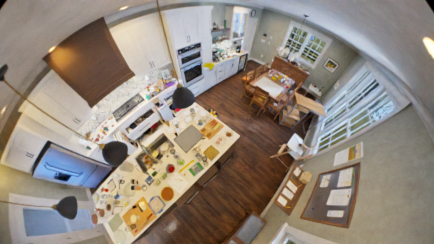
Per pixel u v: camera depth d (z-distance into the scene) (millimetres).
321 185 1165
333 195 868
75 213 555
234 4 1963
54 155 905
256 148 2771
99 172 2012
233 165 2580
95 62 934
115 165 775
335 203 775
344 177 855
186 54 2015
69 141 1268
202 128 1824
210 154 1664
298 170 1634
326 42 2127
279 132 3000
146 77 2218
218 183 2405
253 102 3192
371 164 569
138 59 1586
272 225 1509
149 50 1609
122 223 1210
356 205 536
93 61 900
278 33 3087
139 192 1432
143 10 1044
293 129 3071
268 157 2675
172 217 2067
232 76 4096
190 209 2158
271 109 3371
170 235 1901
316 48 2567
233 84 3849
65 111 999
